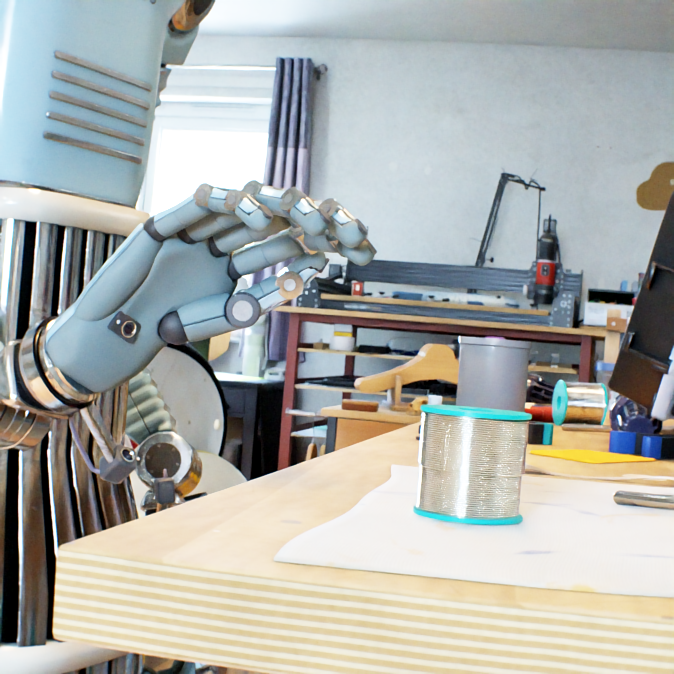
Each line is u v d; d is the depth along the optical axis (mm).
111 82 1124
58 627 436
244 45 6001
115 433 1167
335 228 713
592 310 4316
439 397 1056
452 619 406
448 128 5782
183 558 433
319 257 786
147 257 758
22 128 1036
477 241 5749
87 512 1104
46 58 1044
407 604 409
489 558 480
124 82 1142
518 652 401
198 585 425
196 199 731
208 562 430
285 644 418
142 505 1314
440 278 5385
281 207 714
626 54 5605
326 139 5908
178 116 6232
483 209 5744
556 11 5080
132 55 1148
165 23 1200
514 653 401
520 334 4397
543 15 5163
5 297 1041
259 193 732
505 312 4440
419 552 481
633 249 5594
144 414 1340
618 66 5613
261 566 431
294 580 418
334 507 598
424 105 5808
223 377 5265
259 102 6083
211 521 523
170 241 763
